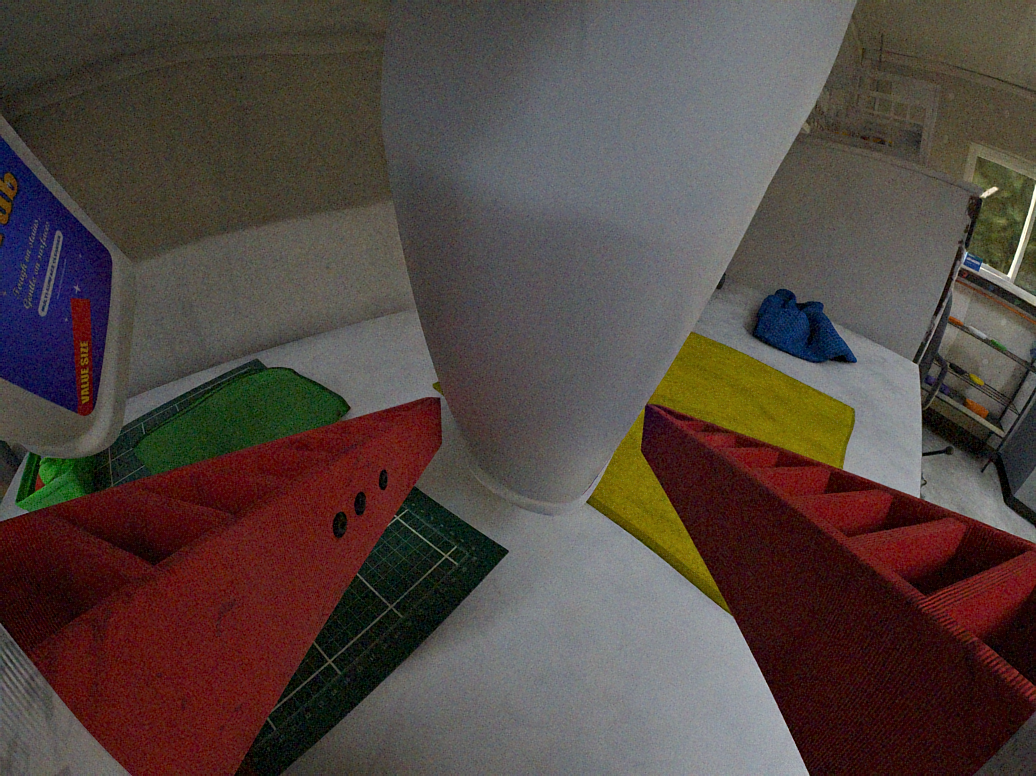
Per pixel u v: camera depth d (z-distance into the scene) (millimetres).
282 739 124
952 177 413
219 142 307
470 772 128
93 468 243
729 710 149
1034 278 2809
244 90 290
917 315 592
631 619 202
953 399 1652
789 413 387
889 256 607
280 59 294
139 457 267
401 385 407
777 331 550
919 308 583
